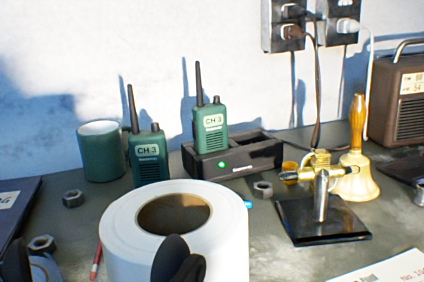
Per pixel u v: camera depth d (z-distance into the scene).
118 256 0.342
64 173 0.746
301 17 0.770
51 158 0.767
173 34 0.756
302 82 0.880
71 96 0.738
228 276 0.357
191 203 0.434
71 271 0.482
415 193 0.565
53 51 0.701
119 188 0.675
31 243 0.514
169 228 0.449
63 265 0.494
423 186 0.563
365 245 0.492
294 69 0.862
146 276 0.334
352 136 0.587
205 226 0.371
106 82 0.749
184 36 0.763
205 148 0.666
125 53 0.741
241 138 0.736
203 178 0.654
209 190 0.436
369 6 0.865
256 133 0.745
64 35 0.698
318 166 0.505
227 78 0.821
